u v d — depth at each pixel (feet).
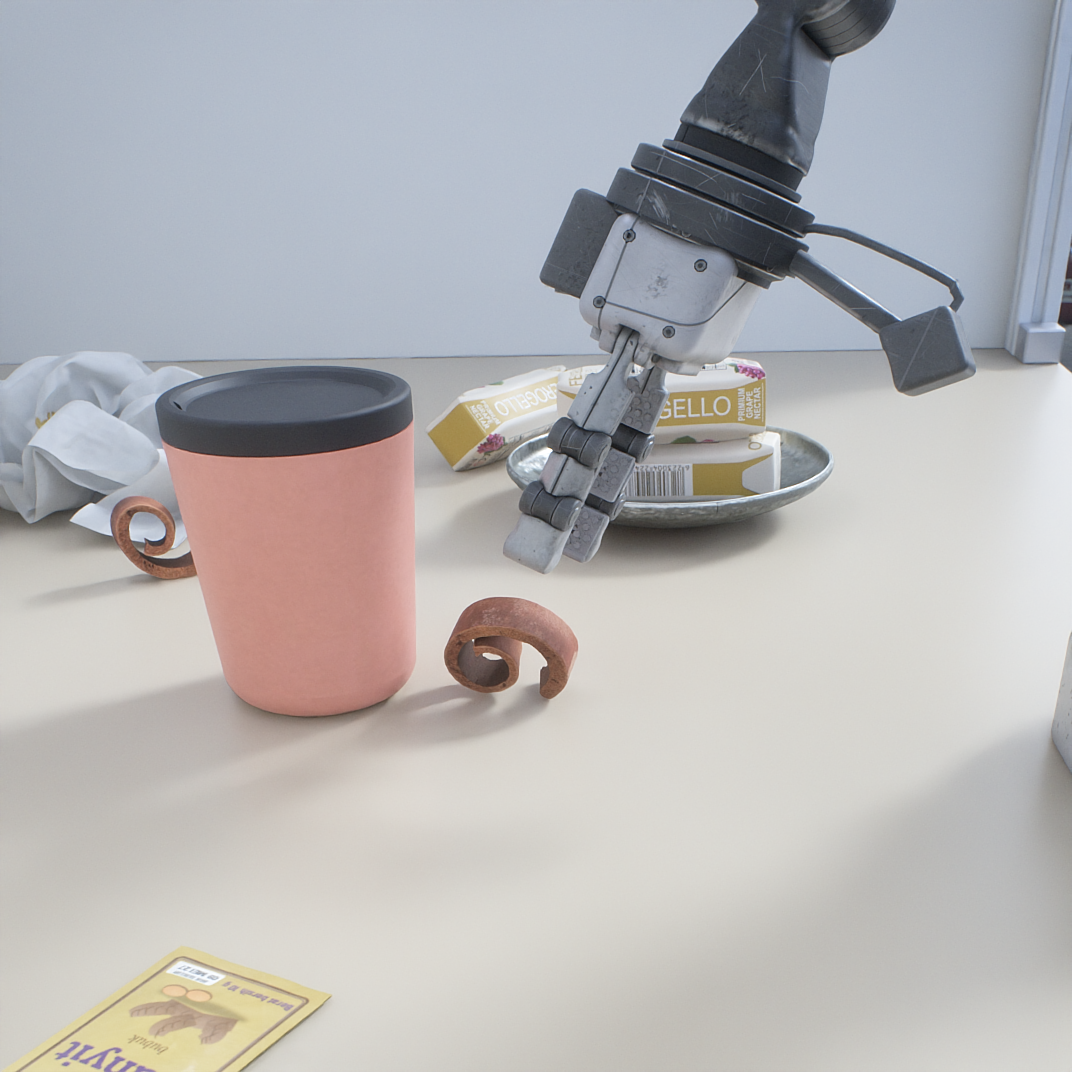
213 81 3.399
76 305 3.714
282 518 1.632
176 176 3.523
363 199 3.528
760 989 1.299
